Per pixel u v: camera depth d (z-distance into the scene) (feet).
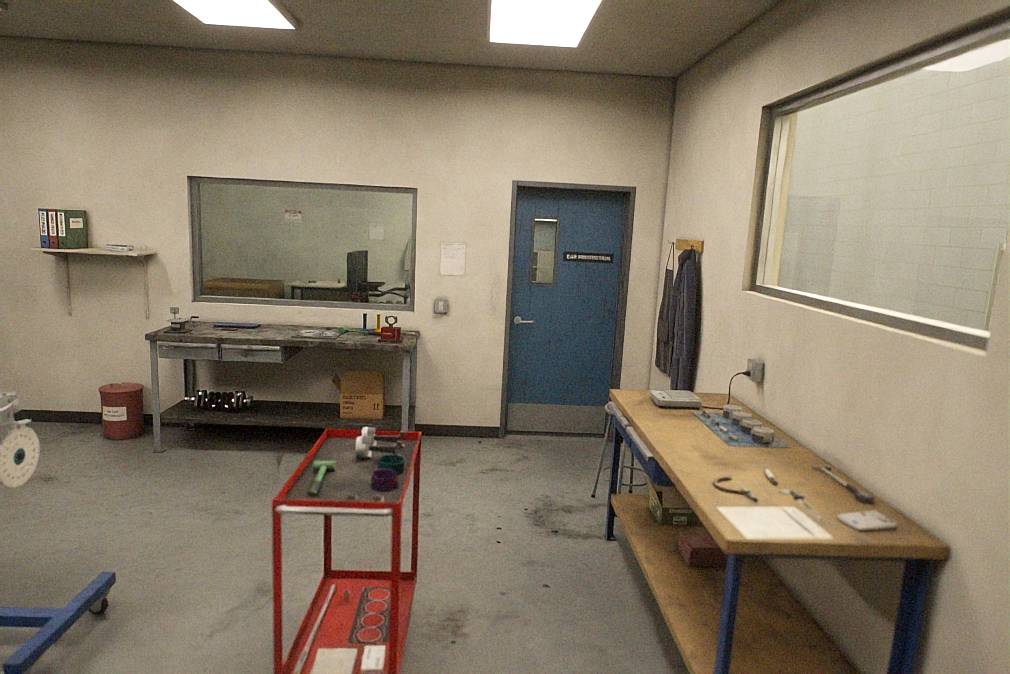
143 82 16.223
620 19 12.264
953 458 6.563
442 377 17.796
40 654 7.943
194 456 15.678
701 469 8.312
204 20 13.241
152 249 16.922
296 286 30.494
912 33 7.483
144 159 16.535
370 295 25.671
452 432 18.059
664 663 9.040
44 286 16.977
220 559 11.136
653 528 11.164
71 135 16.371
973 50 7.087
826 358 9.013
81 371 17.391
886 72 8.258
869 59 8.303
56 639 8.243
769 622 8.616
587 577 11.159
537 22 12.259
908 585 6.813
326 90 16.420
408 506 13.554
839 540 6.541
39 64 16.062
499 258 17.304
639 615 10.136
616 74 16.621
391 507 7.190
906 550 6.526
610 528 12.659
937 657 6.665
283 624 9.469
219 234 31.930
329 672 7.846
